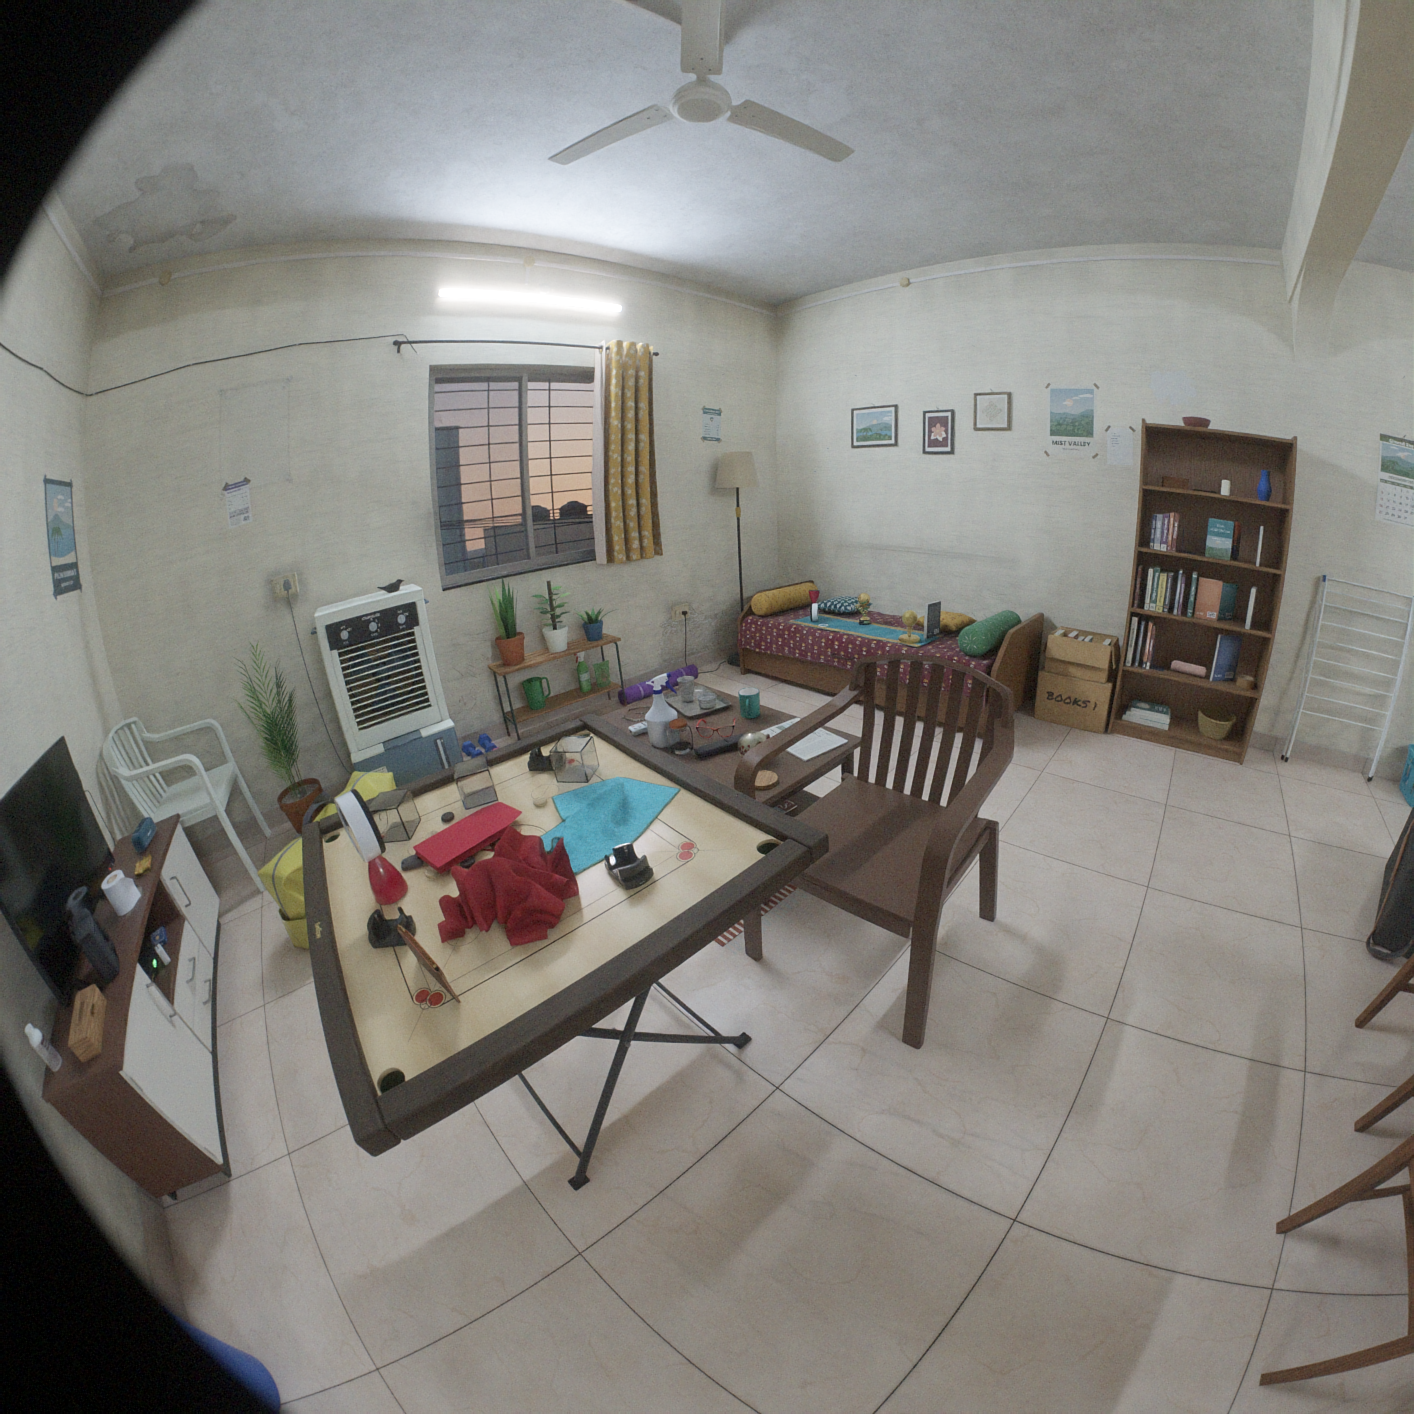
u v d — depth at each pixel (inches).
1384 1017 31.78
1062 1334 14.57
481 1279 13.85
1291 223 50.57
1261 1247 15.90
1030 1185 27.73
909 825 51.38
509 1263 16.29
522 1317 12.20
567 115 39.28
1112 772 92.07
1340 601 79.53
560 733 47.23
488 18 15.84
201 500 37.81
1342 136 20.18
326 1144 17.51
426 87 21.71
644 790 39.41
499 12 15.71
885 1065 40.62
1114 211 70.13
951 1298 19.00
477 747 96.73
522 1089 32.64
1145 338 88.50
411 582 79.06
